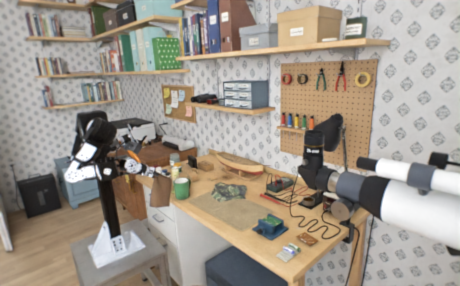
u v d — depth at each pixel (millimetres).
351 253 1332
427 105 1038
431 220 411
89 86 3069
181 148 2210
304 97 1410
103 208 1440
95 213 2863
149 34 1998
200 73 2068
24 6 2746
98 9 2786
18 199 2999
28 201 2793
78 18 3071
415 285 1216
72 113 3200
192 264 1714
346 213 510
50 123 3072
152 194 1389
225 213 1277
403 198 440
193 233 1673
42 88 2965
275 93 1572
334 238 1068
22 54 2802
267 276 1626
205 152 2252
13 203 2976
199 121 2219
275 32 1269
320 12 1059
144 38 2060
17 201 2997
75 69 3140
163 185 1418
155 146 2384
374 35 1122
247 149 1857
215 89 1975
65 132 3186
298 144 1503
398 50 1070
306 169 589
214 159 2042
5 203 2920
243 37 1372
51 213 2904
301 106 1435
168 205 1446
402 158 1143
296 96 1445
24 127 2921
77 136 1445
